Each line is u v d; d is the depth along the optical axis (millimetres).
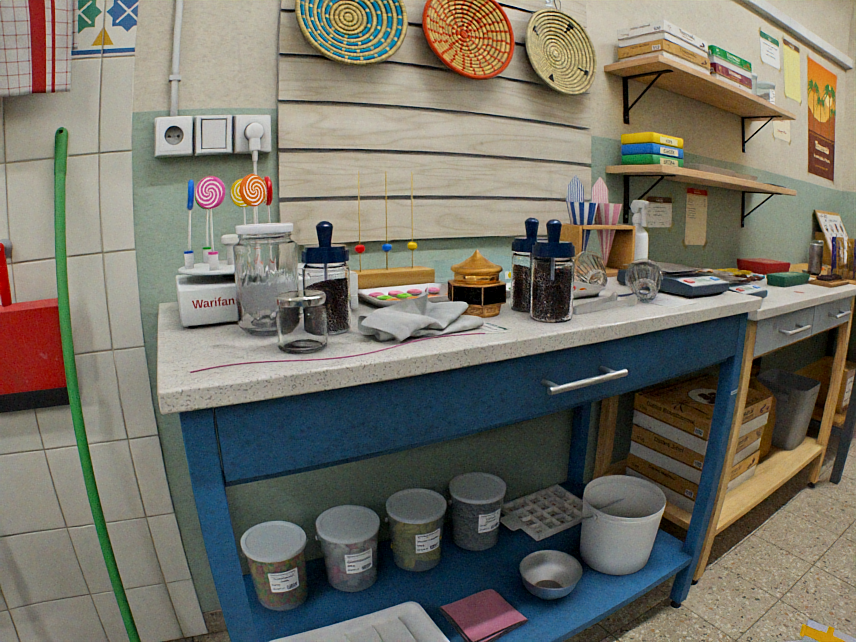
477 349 690
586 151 1440
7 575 919
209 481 580
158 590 1105
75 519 985
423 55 1157
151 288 1003
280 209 1082
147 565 1083
